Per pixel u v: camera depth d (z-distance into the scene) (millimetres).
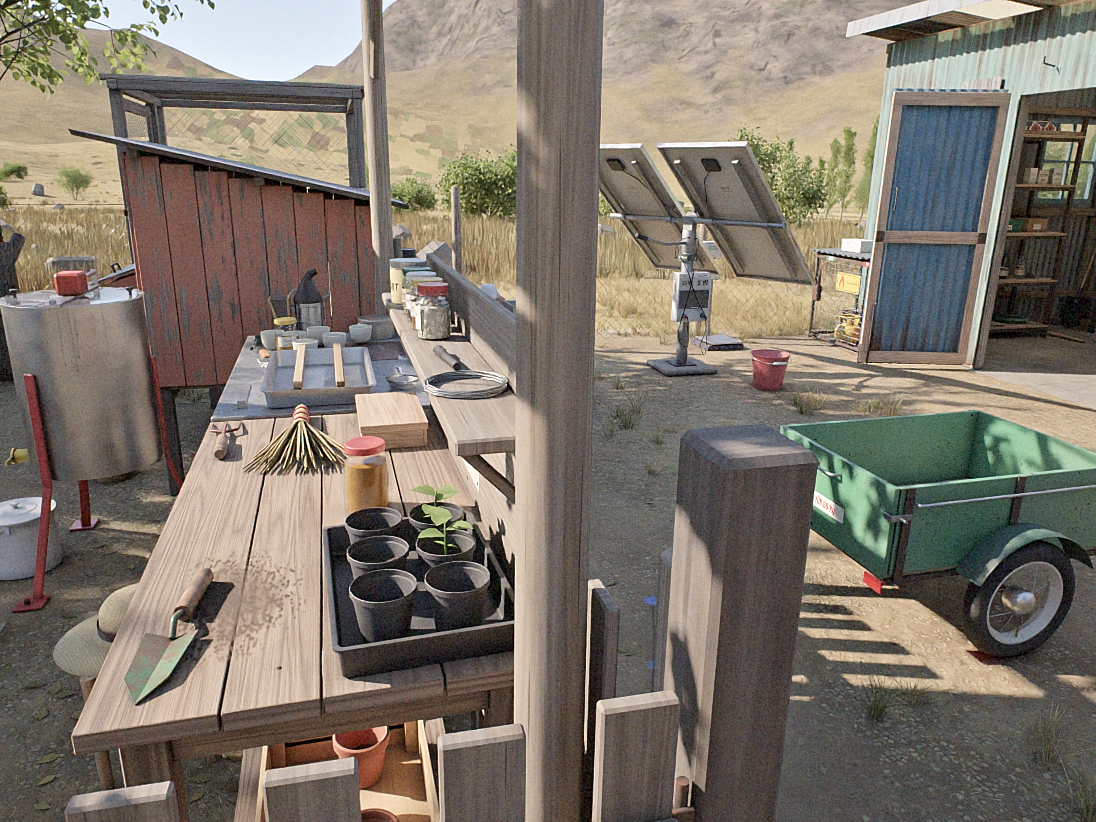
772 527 716
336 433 1919
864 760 2013
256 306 3427
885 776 1960
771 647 756
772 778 806
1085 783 1828
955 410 5092
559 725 900
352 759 660
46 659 2374
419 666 1019
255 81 4580
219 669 1007
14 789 1877
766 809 816
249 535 1377
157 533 3204
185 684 976
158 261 3272
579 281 765
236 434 1901
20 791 1871
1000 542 2321
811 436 2857
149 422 2837
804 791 1908
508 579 1241
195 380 3444
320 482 1617
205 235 3293
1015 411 5090
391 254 3256
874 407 5083
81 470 2688
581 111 718
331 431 1933
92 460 2692
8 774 1923
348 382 2450
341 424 1988
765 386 5482
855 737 2095
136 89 4359
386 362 2727
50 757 1976
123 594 1927
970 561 2342
